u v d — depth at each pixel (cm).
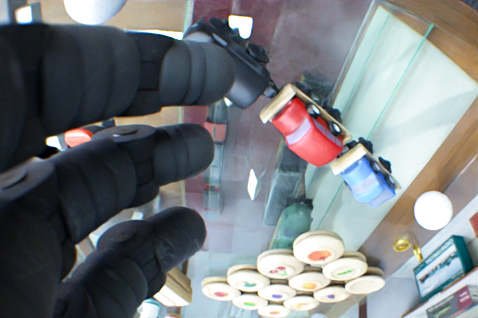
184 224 7.9
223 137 82.7
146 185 6.4
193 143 7.1
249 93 14.5
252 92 14.5
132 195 5.9
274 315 55.1
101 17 9.2
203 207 111.5
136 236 6.7
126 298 5.8
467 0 57.2
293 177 75.2
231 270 40.2
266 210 86.0
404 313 230.3
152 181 6.6
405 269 237.5
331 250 35.0
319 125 17.6
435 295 191.5
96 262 5.6
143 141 5.7
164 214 7.8
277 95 17.0
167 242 7.4
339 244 35.0
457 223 184.0
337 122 19.3
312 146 17.9
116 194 5.2
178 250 7.7
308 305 51.5
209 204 109.7
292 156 67.0
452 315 188.1
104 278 5.4
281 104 16.9
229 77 5.9
